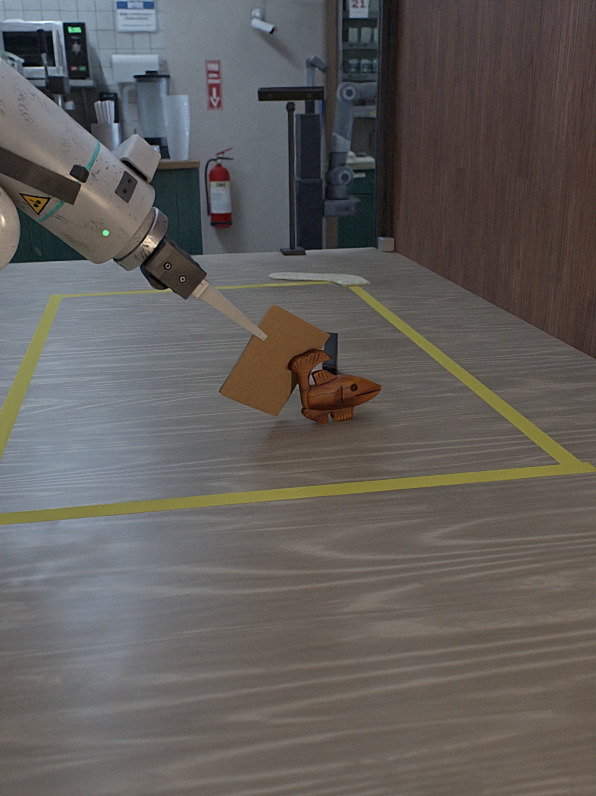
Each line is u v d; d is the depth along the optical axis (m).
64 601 0.632
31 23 4.448
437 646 0.572
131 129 5.165
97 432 0.966
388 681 0.538
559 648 0.568
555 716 0.505
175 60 5.078
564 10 1.232
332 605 0.621
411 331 1.385
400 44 2.002
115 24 4.947
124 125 5.149
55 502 0.793
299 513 0.764
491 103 1.511
